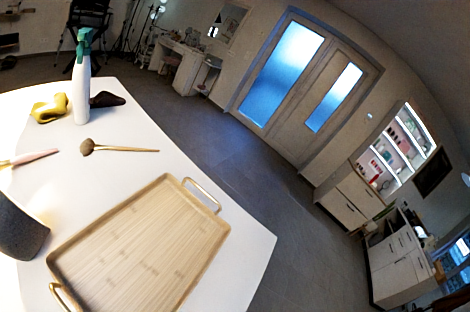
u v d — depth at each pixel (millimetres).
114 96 391
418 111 1027
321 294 918
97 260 133
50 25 881
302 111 2247
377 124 1569
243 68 2270
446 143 933
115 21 1909
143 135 369
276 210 1544
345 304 866
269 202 1587
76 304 65
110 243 163
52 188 149
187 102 2337
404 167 1445
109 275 129
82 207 171
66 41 1345
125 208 217
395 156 1503
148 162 320
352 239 1825
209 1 2058
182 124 1831
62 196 156
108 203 207
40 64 972
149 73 2482
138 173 286
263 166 2069
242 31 2050
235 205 362
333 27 1437
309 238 1441
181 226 253
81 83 209
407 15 509
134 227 205
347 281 1127
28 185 114
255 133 2755
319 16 1461
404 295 616
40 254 77
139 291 137
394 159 1461
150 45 2440
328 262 1267
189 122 1943
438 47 425
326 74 1883
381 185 1710
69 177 184
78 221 153
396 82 1244
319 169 2198
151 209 245
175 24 2540
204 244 249
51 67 1099
